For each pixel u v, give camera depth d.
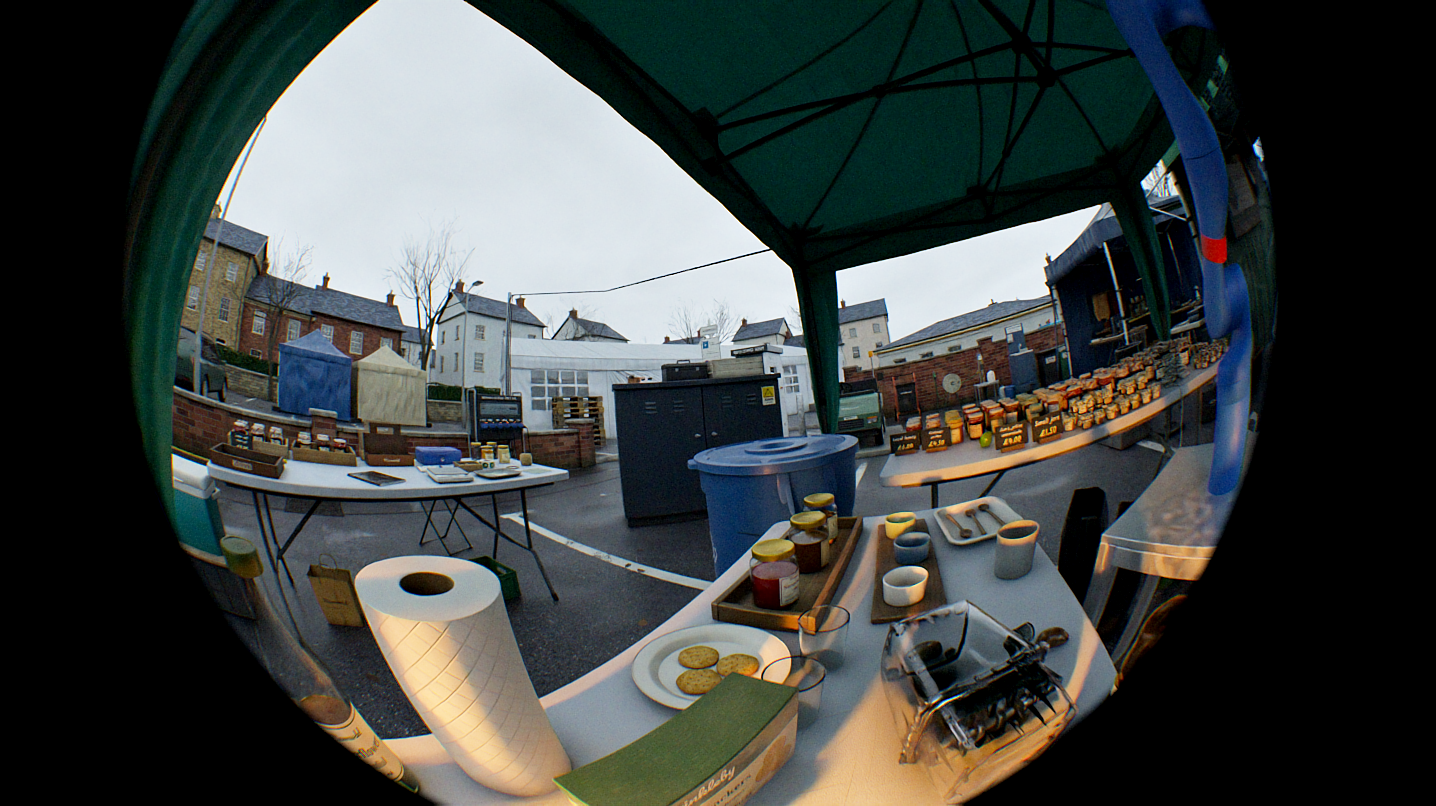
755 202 1.881
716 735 0.099
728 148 1.713
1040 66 0.776
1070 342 3.771
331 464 0.897
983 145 1.748
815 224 2.654
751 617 0.366
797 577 0.416
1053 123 1.441
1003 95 1.437
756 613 0.365
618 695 0.212
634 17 0.977
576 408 8.483
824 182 2.253
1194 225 0.679
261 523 0.347
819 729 0.135
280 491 0.453
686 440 2.946
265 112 0.186
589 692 0.211
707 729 0.106
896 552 0.445
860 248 2.535
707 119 1.506
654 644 0.313
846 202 2.420
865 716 0.135
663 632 0.360
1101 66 0.839
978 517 0.499
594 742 0.126
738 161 1.819
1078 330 3.718
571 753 0.102
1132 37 0.110
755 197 1.970
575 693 0.204
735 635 0.331
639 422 2.902
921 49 1.473
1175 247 1.895
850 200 2.397
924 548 0.417
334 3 0.243
